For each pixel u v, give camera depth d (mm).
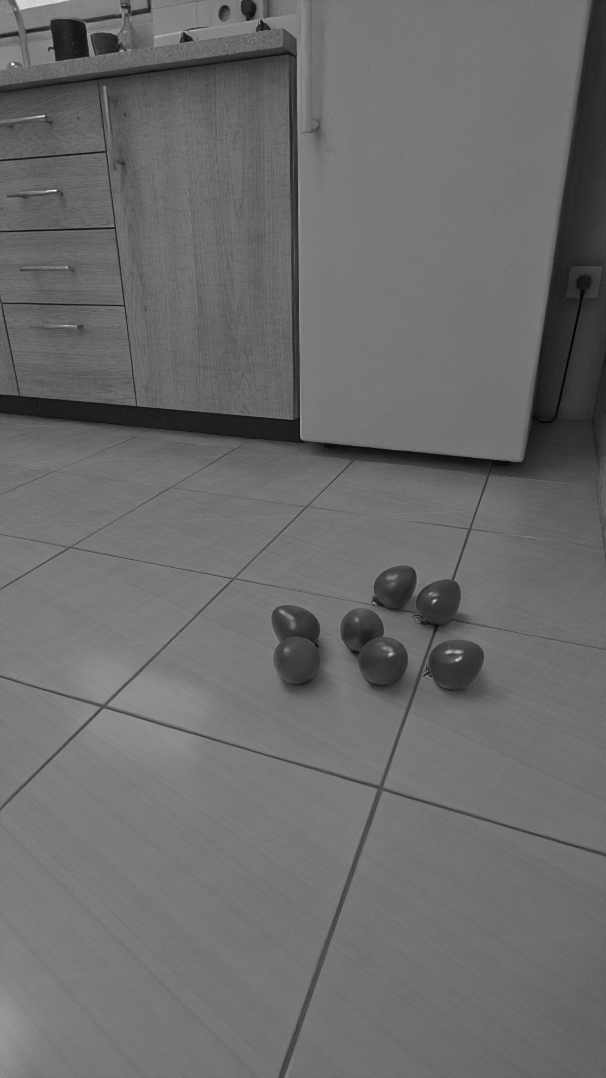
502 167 1189
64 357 1811
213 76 1362
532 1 1078
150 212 1539
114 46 1494
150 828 562
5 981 445
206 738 667
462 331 1331
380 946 465
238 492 1358
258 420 1727
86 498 1334
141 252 1590
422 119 1207
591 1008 425
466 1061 398
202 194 1473
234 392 1648
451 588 844
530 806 580
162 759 639
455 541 1116
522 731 671
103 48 1485
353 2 1175
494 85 1144
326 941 470
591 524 1178
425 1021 419
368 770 623
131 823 568
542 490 1348
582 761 631
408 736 666
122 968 452
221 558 1064
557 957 456
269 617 888
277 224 1435
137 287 1633
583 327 1792
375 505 1278
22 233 1700
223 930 477
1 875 521
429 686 742
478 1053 402
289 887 509
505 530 1156
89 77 1453
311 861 530
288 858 533
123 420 1901
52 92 1512
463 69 1152
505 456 1401
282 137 1358
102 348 1749
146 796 596
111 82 1450
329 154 1293
